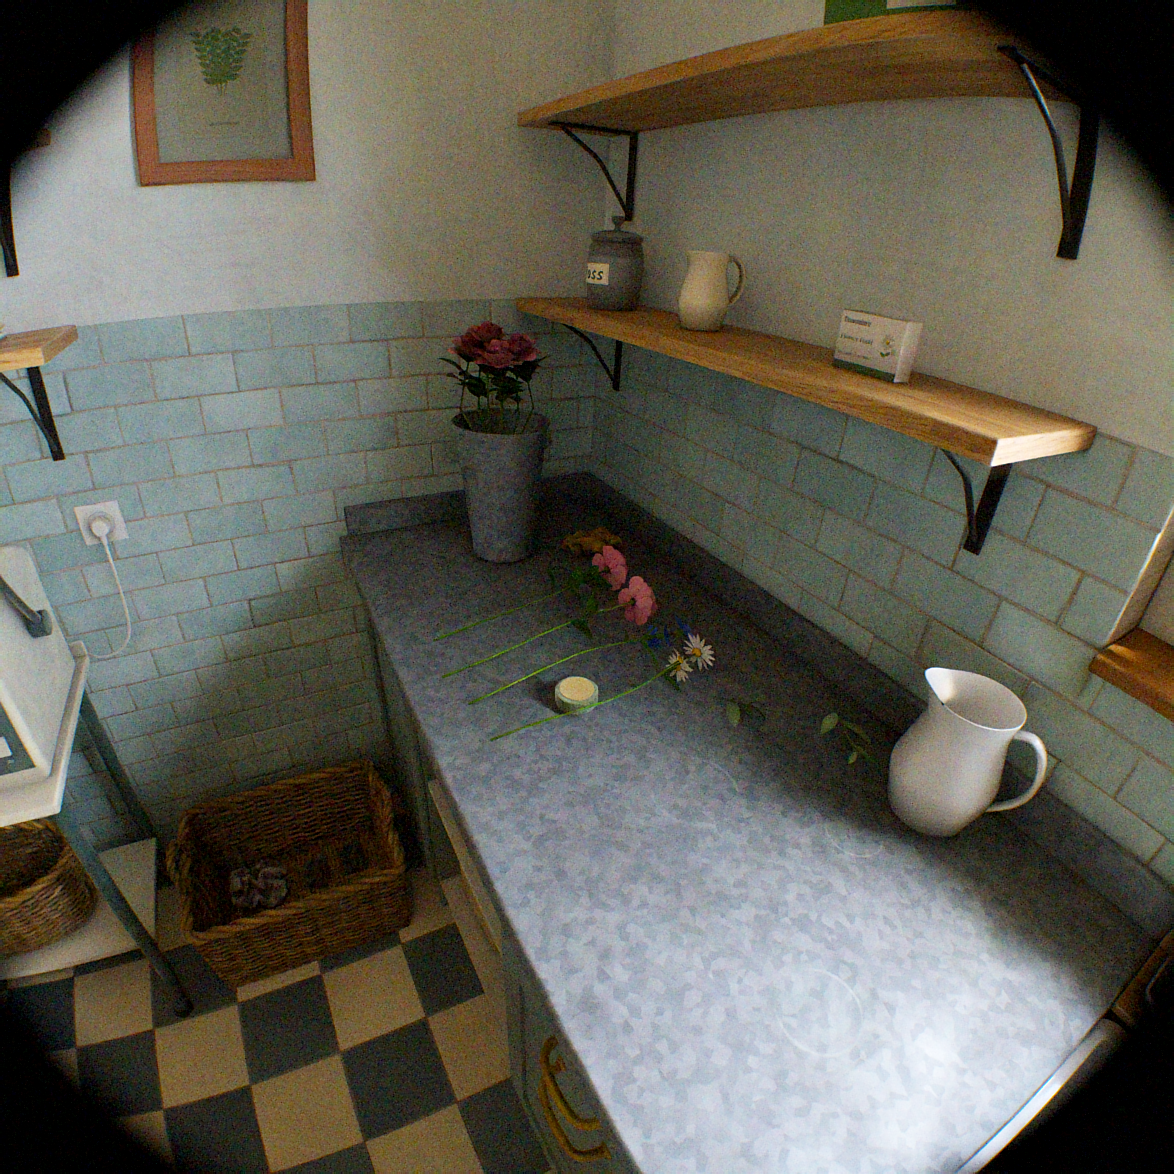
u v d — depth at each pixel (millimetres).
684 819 760
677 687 957
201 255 1025
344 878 1601
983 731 648
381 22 966
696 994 574
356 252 1147
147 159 898
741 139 947
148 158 898
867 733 906
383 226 1147
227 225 1022
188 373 1104
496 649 1048
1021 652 733
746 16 862
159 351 1062
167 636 1317
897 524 862
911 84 618
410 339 1274
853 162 786
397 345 1266
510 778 805
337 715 1634
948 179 679
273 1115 1104
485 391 1196
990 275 669
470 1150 1091
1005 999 558
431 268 1227
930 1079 496
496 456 1169
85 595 1191
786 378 709
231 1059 1191
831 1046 529
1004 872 694
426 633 1079
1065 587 669
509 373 1410
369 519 1397
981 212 657
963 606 795
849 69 604
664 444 1321
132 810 1368
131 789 1350
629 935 627
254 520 1295
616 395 1449
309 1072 1191
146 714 1374
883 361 697
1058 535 666
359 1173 1031
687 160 1069
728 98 814
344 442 1309
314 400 1240
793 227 905
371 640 1505
